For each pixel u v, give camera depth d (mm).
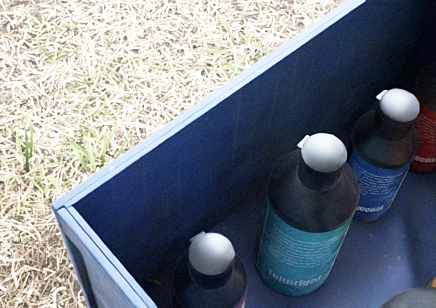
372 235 690
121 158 486
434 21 692
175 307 570
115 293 465
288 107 608
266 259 620
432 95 635
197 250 508
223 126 545
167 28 829
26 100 773
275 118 605
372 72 694
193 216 631
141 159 490
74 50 798
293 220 536
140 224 564
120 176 486
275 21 843
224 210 676
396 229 694
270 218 563
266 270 635
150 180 522
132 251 591
